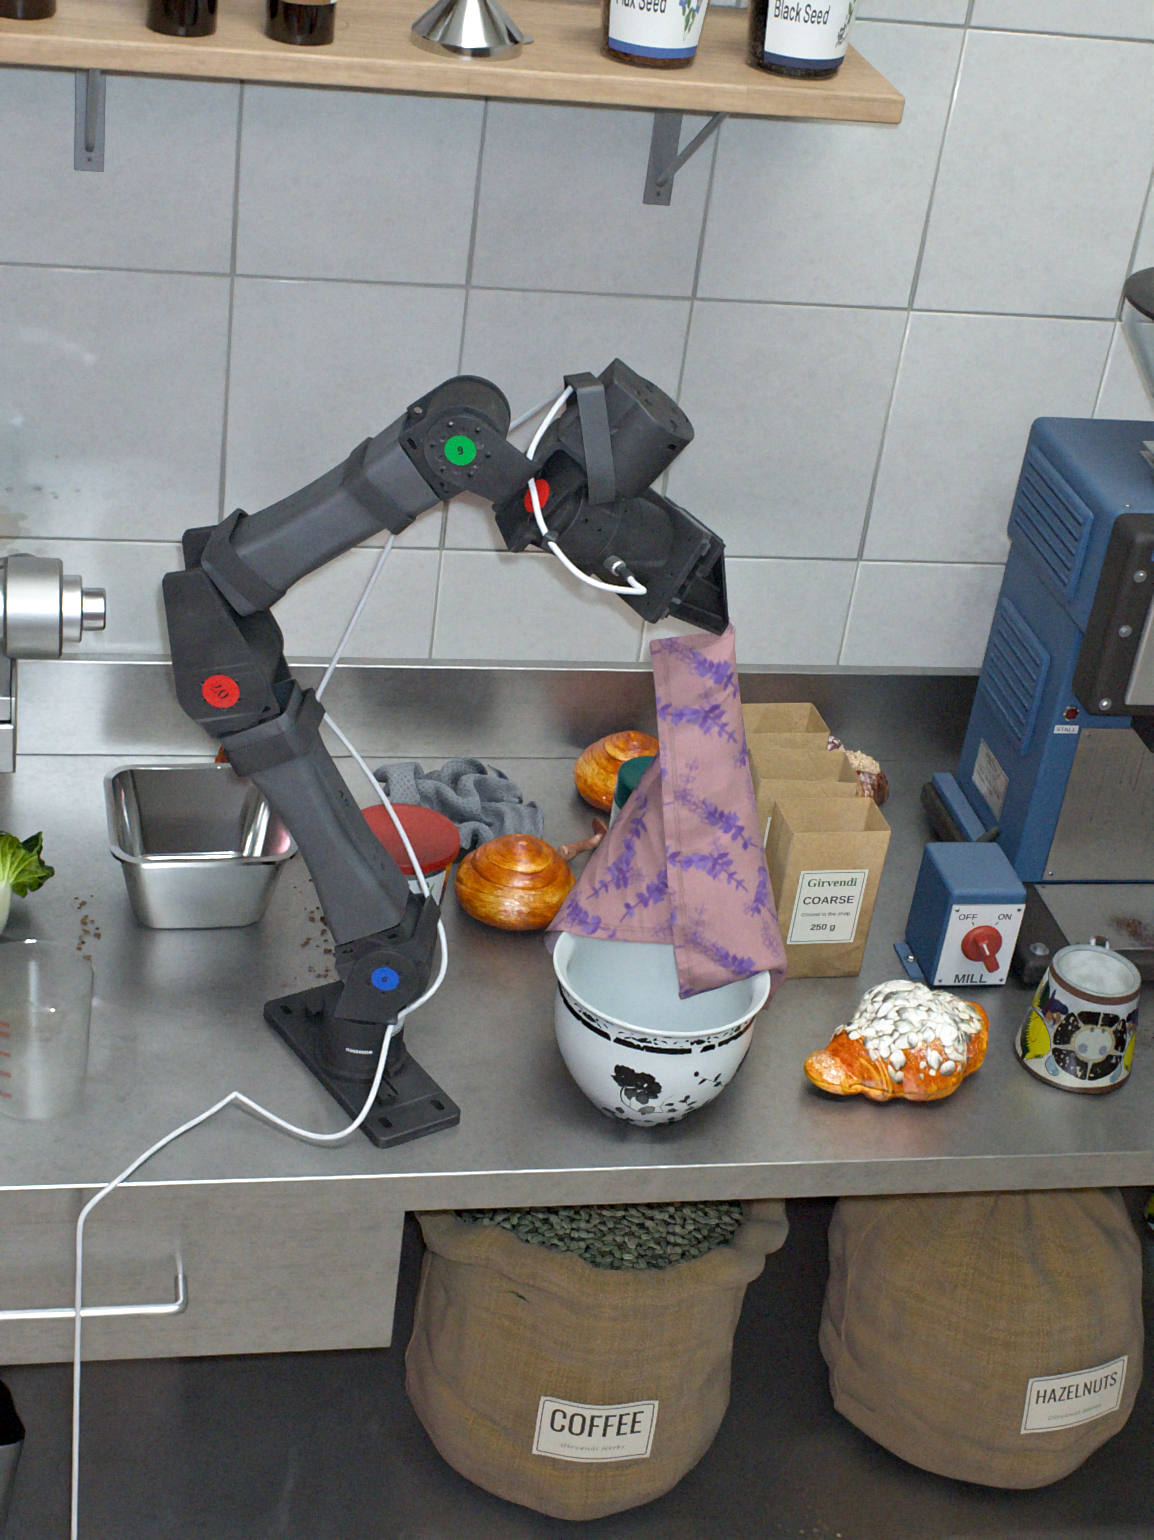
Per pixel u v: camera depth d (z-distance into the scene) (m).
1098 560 1.970
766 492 2.230
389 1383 2.380
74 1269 1.796
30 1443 2.259
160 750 2.235
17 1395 2.308
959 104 2.064
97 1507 2.204
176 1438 2.286
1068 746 2.088
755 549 2.261
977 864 2.052
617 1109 1.826
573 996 1.783
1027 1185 1.899
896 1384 2.300
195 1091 1.828
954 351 2.189
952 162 2.091
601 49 1.812
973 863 2.052
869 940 2.115
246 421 2.098
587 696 2.289
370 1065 1.838
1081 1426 2.288
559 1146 1.823
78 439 2.078
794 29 1.779
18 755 2.208
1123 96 2.087
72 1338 1.832
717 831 1.795
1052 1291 2.202
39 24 1.684
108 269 2.006
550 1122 1.847
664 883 1.817
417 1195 1.786
